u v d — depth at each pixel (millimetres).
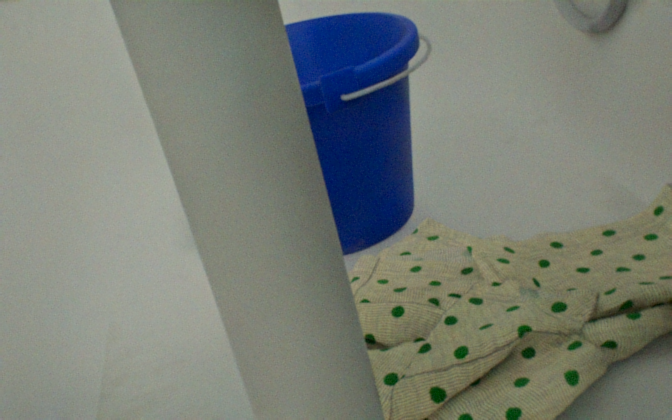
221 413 568
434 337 531
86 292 718
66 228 761
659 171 679
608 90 757
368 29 767
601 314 539
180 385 606
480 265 600
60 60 887
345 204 688
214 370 613
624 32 724
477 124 901
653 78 689
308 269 142
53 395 584
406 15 995
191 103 127
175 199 904
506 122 883
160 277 756
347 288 153
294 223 138
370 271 666
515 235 685
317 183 142
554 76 845
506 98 907
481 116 913
